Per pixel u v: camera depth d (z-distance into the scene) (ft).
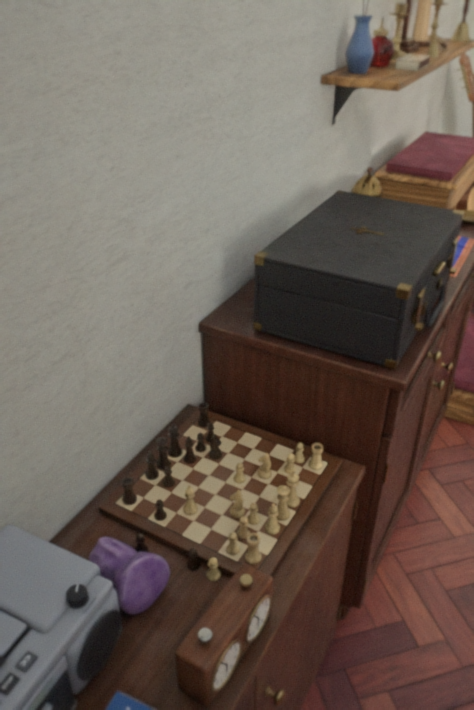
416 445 5.589
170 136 3.473
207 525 3.507
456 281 4.860
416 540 6.042
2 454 2.976
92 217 3.083
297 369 4.138
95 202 3.073
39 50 2.526
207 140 3.822
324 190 5.854
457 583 5.635
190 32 3.377
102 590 2.698
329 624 4.580
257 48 4.052
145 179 3.379
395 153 7.697
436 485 6.660
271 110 4.463
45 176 2.738
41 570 2.748
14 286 2.753
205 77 3.619
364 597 5.118
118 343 3.573
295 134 4.937
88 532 3.522
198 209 3.948
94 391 3.494
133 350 3.730
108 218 3.193
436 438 7.297
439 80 8.685
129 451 4.007
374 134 6.741
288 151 4.908
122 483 3.562
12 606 2.599
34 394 3.060
